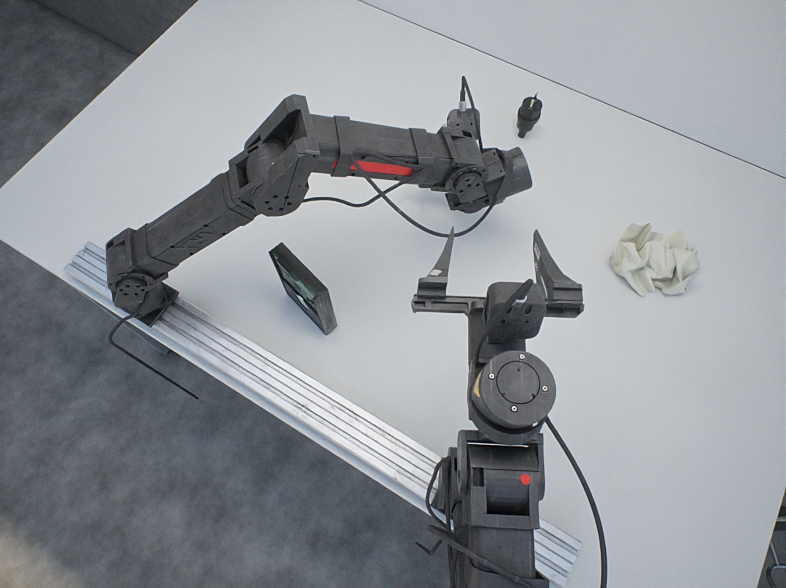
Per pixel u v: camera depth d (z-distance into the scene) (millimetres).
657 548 714
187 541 1447
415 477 730
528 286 394
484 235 908
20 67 2146
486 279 875
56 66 2145
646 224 864
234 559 1428
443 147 668
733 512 731
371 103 1026
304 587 1399
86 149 991
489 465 463
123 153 986
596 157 970
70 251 905
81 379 1630
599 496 741
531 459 468
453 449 617
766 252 889
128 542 1447
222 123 1011
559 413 787
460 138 689
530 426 450
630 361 817
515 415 420
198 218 647
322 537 1447
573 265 883
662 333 835
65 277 886
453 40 1090
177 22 1120
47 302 1733
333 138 587
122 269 692
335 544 1439
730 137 940
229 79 1055
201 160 978
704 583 697
